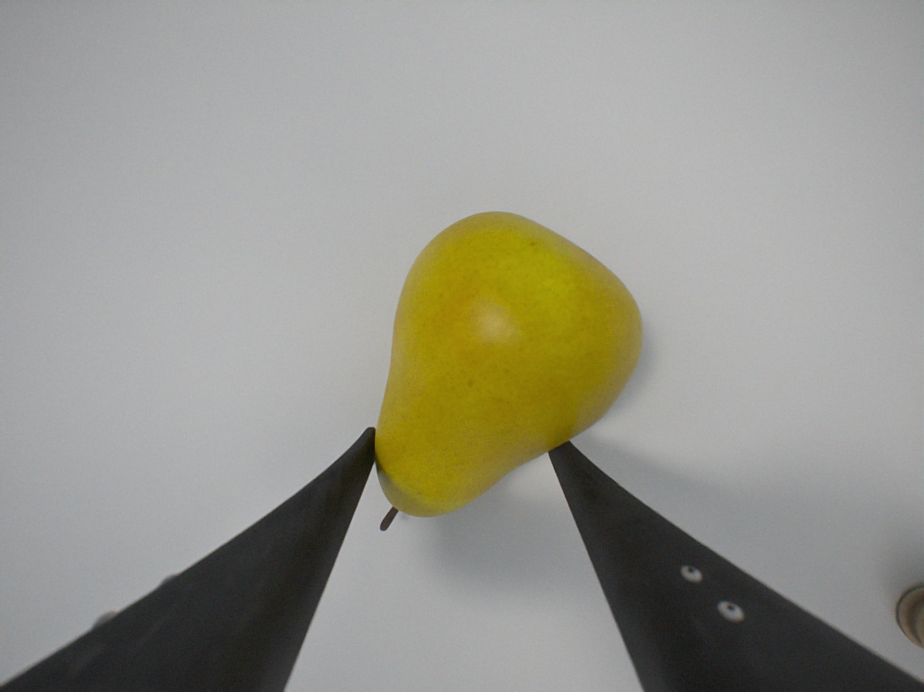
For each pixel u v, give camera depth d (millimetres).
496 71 152
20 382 150
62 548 146
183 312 150
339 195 151
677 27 151
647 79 150
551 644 138
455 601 140
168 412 148
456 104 152
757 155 147
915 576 135
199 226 152
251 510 144
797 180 146
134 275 152
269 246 151
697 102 149
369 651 139
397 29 155
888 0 149
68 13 160
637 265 145
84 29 159
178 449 147
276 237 151
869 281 142
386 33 155
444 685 138
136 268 152
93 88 157
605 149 149
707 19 151
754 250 144
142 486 146
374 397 145
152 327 150
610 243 146
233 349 148
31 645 144
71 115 157
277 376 147
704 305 144
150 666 52
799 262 144
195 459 146
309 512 85
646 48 151
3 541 146
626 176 148
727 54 150
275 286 150
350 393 146
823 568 136
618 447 141
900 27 148
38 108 158
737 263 144
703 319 143
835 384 140
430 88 153
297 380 147
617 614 73
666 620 60
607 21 152
